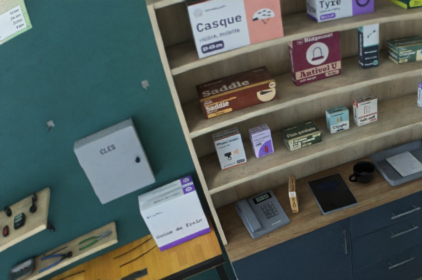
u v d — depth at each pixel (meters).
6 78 1.072
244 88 1.446
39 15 0.998
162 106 1.528
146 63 1.365
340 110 1.800
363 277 2.463
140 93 1.438
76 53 1.182
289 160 1.740
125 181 1.602
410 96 2.069
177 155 1.724
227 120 1.455
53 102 1.254
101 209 1.696
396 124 1.900
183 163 1.768
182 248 1.873
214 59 1.261
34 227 1.317
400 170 2.171
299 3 1.481
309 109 1.885
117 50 1.266
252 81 1.479
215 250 1.862
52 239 1.644
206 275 2.329
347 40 1.705
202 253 1.852
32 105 1.208
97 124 1.424
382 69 1.682
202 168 1.728
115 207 1.730
